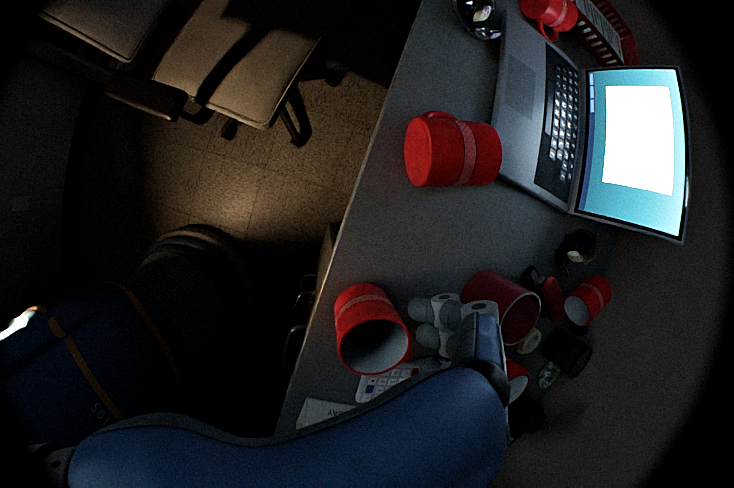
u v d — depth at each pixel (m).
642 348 0.239
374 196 0.296
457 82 0.276
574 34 0.264
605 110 0.241
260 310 1.071
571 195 0.317
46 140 0.495
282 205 0.990
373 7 0.837
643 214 0.192
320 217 1.019
